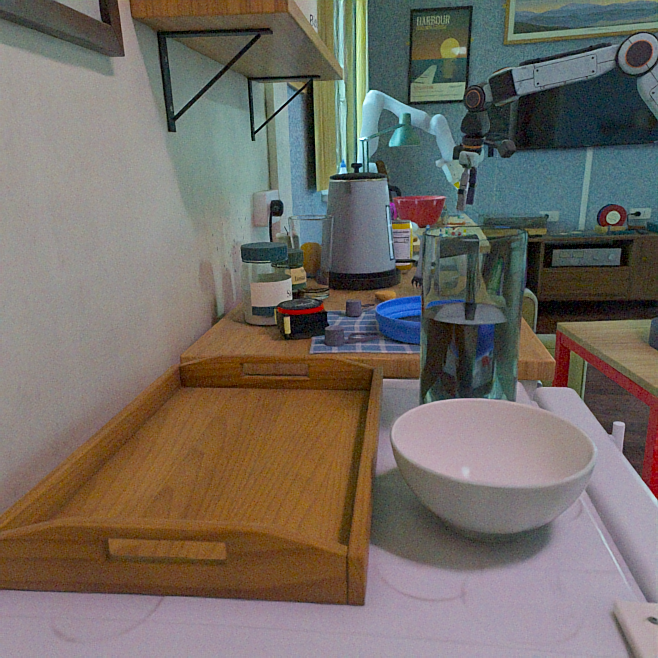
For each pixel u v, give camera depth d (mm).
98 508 494
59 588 414
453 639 365
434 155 4555
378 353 823
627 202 4495
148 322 787
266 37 862
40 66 563
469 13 4256
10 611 400
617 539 474
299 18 791
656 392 1019
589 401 2856
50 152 576
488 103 1204
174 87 877
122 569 404
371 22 4364
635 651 349
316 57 1038
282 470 542
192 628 378
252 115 1302
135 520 401
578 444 471
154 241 805
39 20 532
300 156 1908
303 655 355
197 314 972
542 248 4199
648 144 4375
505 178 4543
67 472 505
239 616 386
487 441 530
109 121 687
